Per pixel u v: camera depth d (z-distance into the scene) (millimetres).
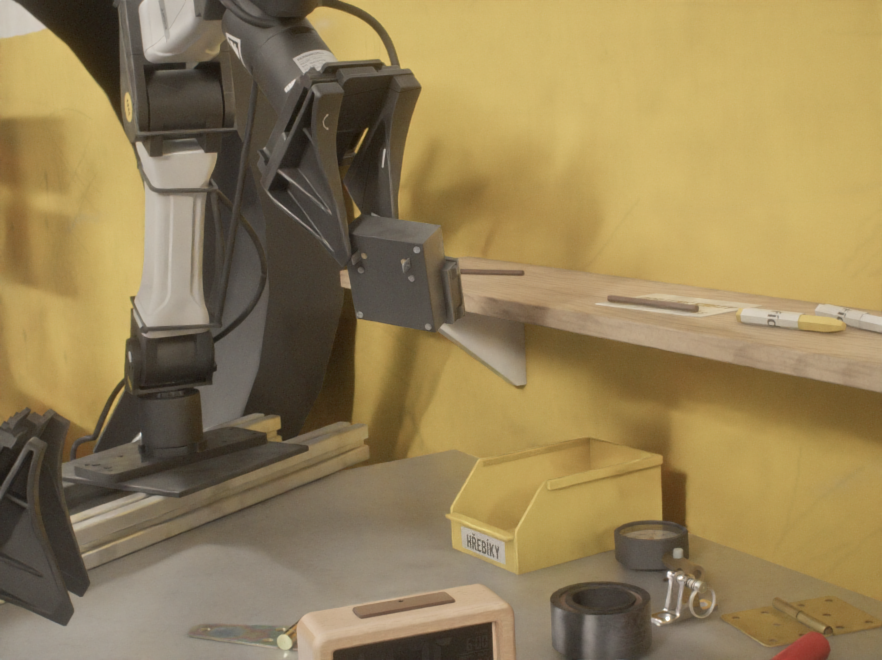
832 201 1154
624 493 1290
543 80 1477
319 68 1023
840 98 1133
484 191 1601
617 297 1222
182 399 1476
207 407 2099
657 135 1331
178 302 1416
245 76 1774
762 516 1272
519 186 1539
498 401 1630
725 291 1267
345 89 998
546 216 1503
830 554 1205
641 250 1373
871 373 924
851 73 1120
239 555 1330
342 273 1565
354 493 1518
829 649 1012
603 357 1447
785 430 1233
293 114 1009
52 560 946
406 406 1822
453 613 937
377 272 1021
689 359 1331
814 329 1041
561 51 1444
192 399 1485
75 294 3039
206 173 1356
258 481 1507
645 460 1295
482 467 1324
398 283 1017
